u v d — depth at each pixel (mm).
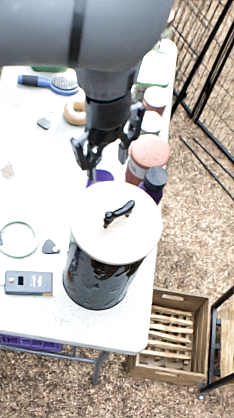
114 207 884
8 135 1247
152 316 1830
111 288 987
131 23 412
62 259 1152
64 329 1101
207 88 2026
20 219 1162
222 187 2110
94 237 864
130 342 1100
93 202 885
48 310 1113
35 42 418
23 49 426
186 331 1817
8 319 1102
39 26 404
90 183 1209
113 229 871
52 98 1288
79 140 633
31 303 1116
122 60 451
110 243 862
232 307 1784
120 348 1096
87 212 878
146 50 453
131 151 1069
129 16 405
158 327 1818
